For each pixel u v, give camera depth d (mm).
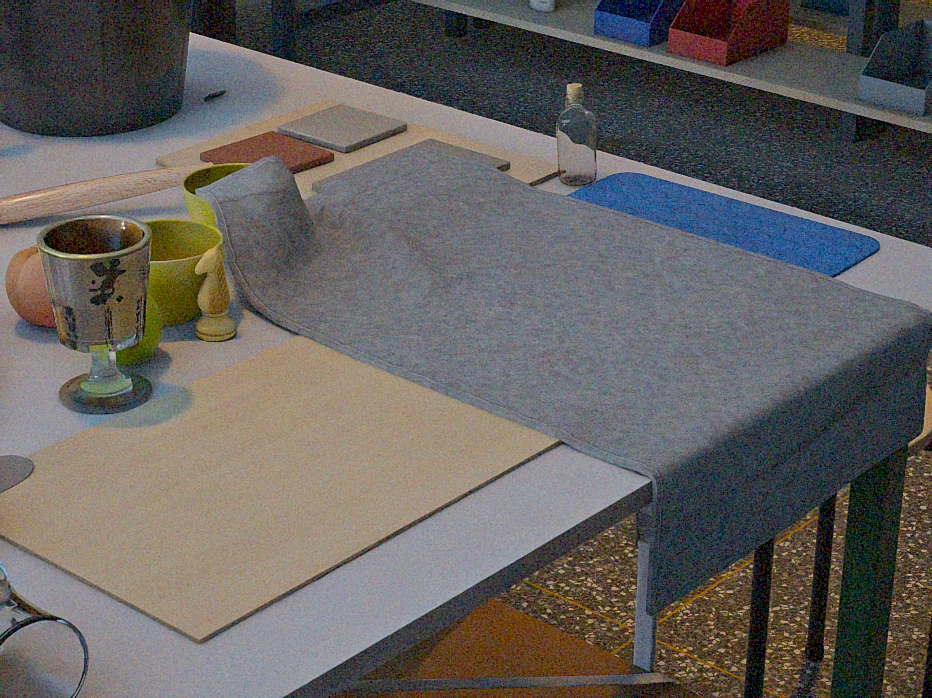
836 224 2099
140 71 2305
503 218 2089
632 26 4596
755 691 2435
